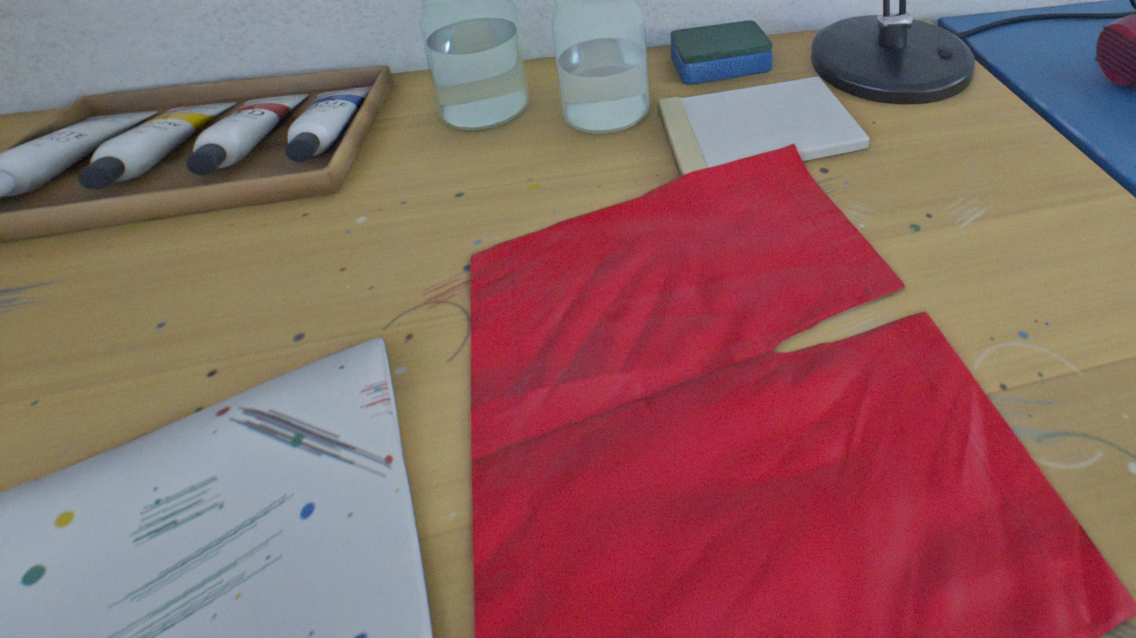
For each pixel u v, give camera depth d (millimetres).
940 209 482
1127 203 489
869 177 516
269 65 637
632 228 457
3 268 427
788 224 463
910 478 307
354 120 544
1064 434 329
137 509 287
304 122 514
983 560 278
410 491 303
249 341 376
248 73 636
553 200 488
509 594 266
